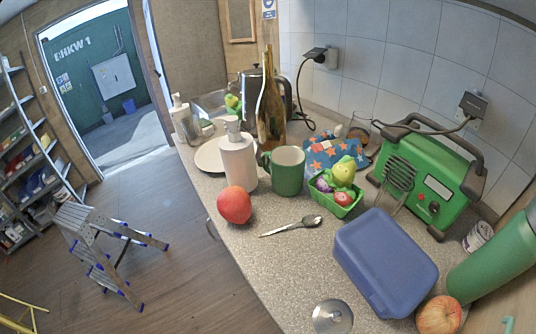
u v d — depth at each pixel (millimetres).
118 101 3689
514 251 110
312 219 394
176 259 1243
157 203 1654
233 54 1175
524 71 124
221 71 1352
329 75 640
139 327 852
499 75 187
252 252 349
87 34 2235
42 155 1013
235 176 417
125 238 1094
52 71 2089
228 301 1035
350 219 390
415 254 254
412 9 280
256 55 969
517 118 184
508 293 125
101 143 2857
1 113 516
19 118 838
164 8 817
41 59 761
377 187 448
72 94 2757
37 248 1138
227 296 1059
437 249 307
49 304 761
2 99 567
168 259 1240
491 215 308
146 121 3281
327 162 499
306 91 786
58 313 739
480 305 180
